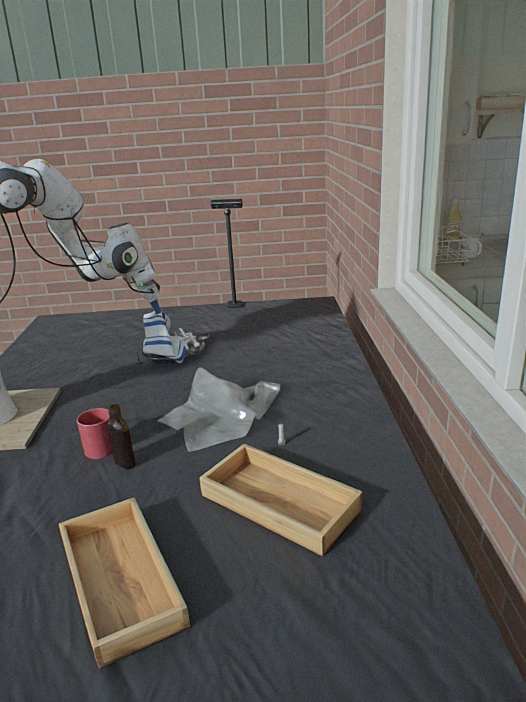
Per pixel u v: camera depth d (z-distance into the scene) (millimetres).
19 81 2505
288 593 914
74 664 810
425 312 1573
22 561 1009
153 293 1690
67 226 1421
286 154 2712
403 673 771
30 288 2924
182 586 939
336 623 855
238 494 1080
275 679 774
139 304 2999
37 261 2864
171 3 2405
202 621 872
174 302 3006
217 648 825
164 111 2595
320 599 899
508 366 1089
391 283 1871
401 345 1637
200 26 2451
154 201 2771
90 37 2442
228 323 2075
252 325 2043
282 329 1991
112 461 1291
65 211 1378
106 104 2566
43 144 2623
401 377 1661
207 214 2815
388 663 787
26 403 1546
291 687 762
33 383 1694
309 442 1322
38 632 864
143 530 1006
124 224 1608
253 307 2224
